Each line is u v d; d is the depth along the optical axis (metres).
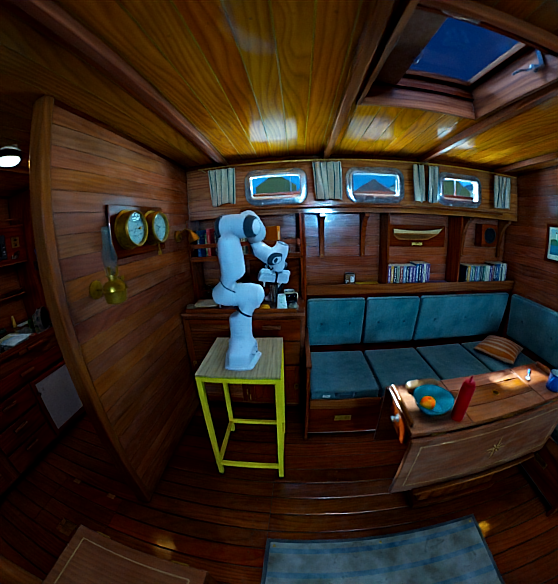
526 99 0.480
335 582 0.589
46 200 0.633
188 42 0.491
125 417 1.024
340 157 1.634
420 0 0.262
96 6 0.267
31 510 0.721
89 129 0.786
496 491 0.771
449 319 1.767
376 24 0.378
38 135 0.553
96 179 0.884
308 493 1.119
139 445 1.087
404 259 1.937
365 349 1.999
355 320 1.866
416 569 0.549
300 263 1.960
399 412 0.839
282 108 0.965
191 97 0.810
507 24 0.221
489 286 1.683
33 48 0.301
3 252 1.256
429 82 0.779
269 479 1.236
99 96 0.652
